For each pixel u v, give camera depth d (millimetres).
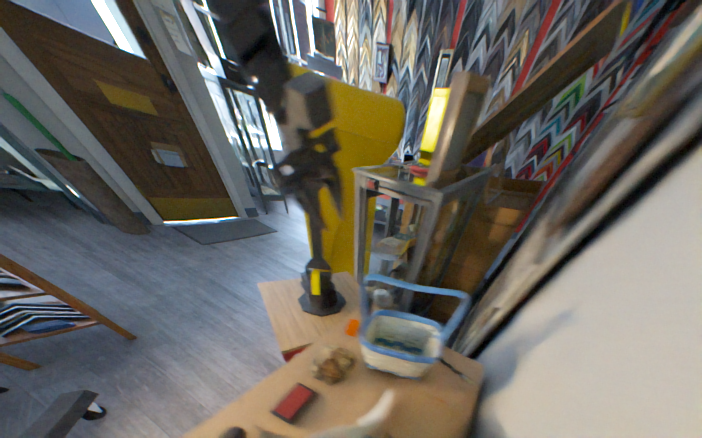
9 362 1251
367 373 476
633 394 195
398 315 484
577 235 472
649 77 839
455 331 1949
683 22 1528
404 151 4147
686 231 278
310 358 488
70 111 2125
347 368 459
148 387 1267
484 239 1413
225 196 2958
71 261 1946
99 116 2213
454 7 3219
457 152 842
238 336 1596
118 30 2687
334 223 1554
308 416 391
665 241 293
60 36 2046
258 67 306
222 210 2988
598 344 262
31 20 1981
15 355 1353
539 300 535
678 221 302
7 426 1126
